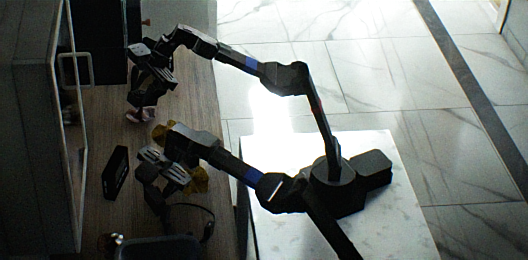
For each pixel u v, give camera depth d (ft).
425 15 13.828
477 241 9.560
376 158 7.023
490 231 9.692
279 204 5.410
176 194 6.305
